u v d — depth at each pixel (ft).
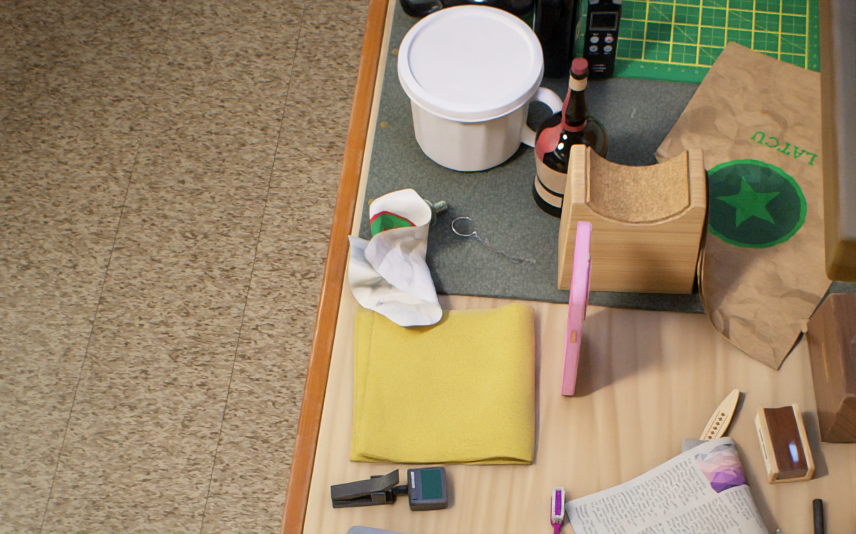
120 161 8.067
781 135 4.456
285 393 7.370
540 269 4.228
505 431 3.926
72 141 8.134
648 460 3.953
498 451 3.911
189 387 7.386
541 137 4.115
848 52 1.370
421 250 4.190
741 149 4.431
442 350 4.085
